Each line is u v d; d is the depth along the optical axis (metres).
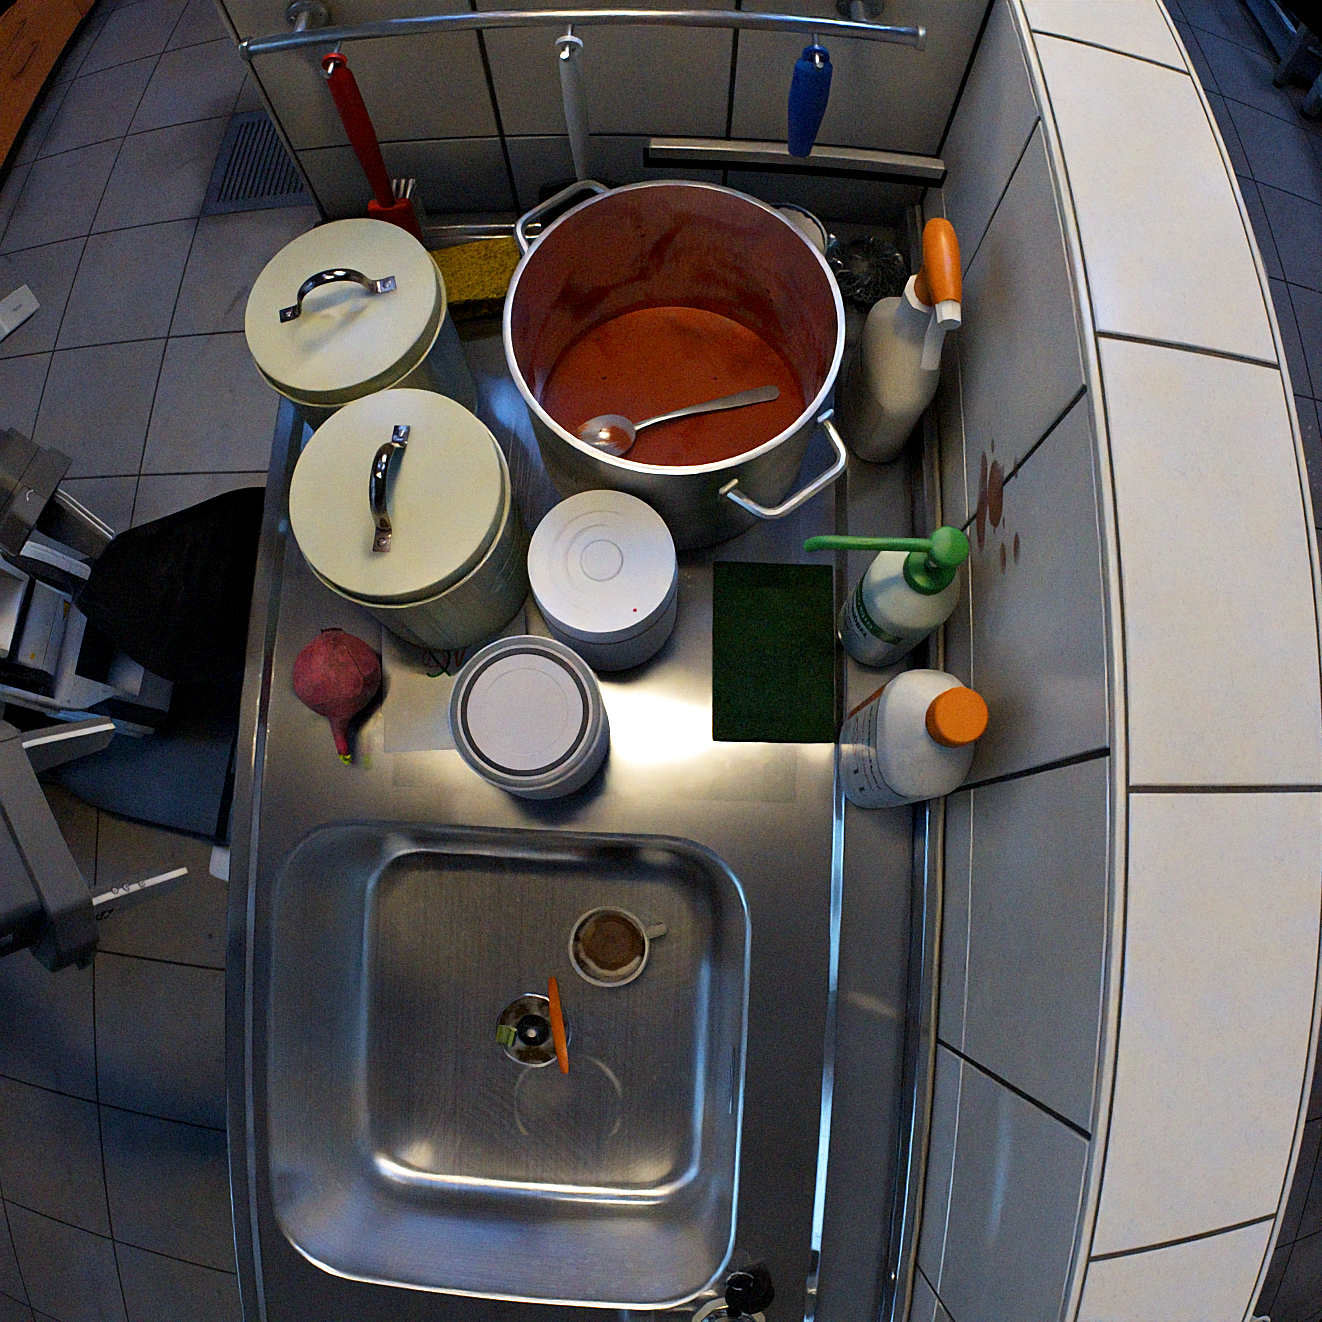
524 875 1.103
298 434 0.924
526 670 0.736
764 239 0.778
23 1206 1.613
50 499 0.702
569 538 0.752
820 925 0.850
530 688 0.734
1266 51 2.056
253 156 1.975
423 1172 1.048
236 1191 0.806
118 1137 1.645
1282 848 0.479
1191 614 0.500
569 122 0.732
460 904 1.099
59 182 1.990
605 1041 1.075
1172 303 0.530
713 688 0.876
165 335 1.902
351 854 1.017
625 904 1.098
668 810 0.867
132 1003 1.689
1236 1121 0.455
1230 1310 0.433
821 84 0.664
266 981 0.846
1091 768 0.521
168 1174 1.634
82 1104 1.654
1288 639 0.497
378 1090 1.064
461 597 0.756
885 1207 0.801
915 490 0.891
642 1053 1.072
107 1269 1.594
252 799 0.865
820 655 0.877
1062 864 0.554
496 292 0.903
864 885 0.848
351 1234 0.886
